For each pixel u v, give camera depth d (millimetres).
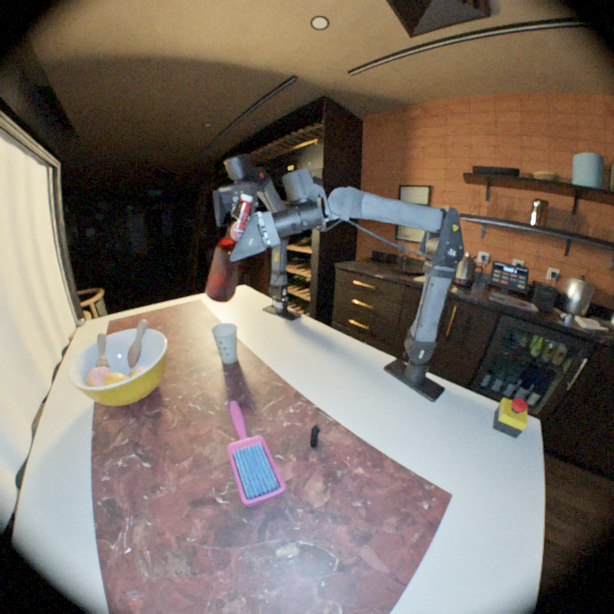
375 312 1492
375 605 94
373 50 781
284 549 168
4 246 223
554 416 644
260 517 211
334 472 294
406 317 1317
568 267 838
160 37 540
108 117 1126
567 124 577
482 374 981
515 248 1108
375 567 140
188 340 678
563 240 834
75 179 2357
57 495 129
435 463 290
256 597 104
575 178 609
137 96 1001
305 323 867
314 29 655
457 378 1105
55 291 509
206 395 452
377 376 557
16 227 270
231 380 516
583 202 669
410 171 1552
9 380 190
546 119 667
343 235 1952
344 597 107
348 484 271
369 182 1868
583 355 542
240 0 434
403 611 81
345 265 1587
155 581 91
